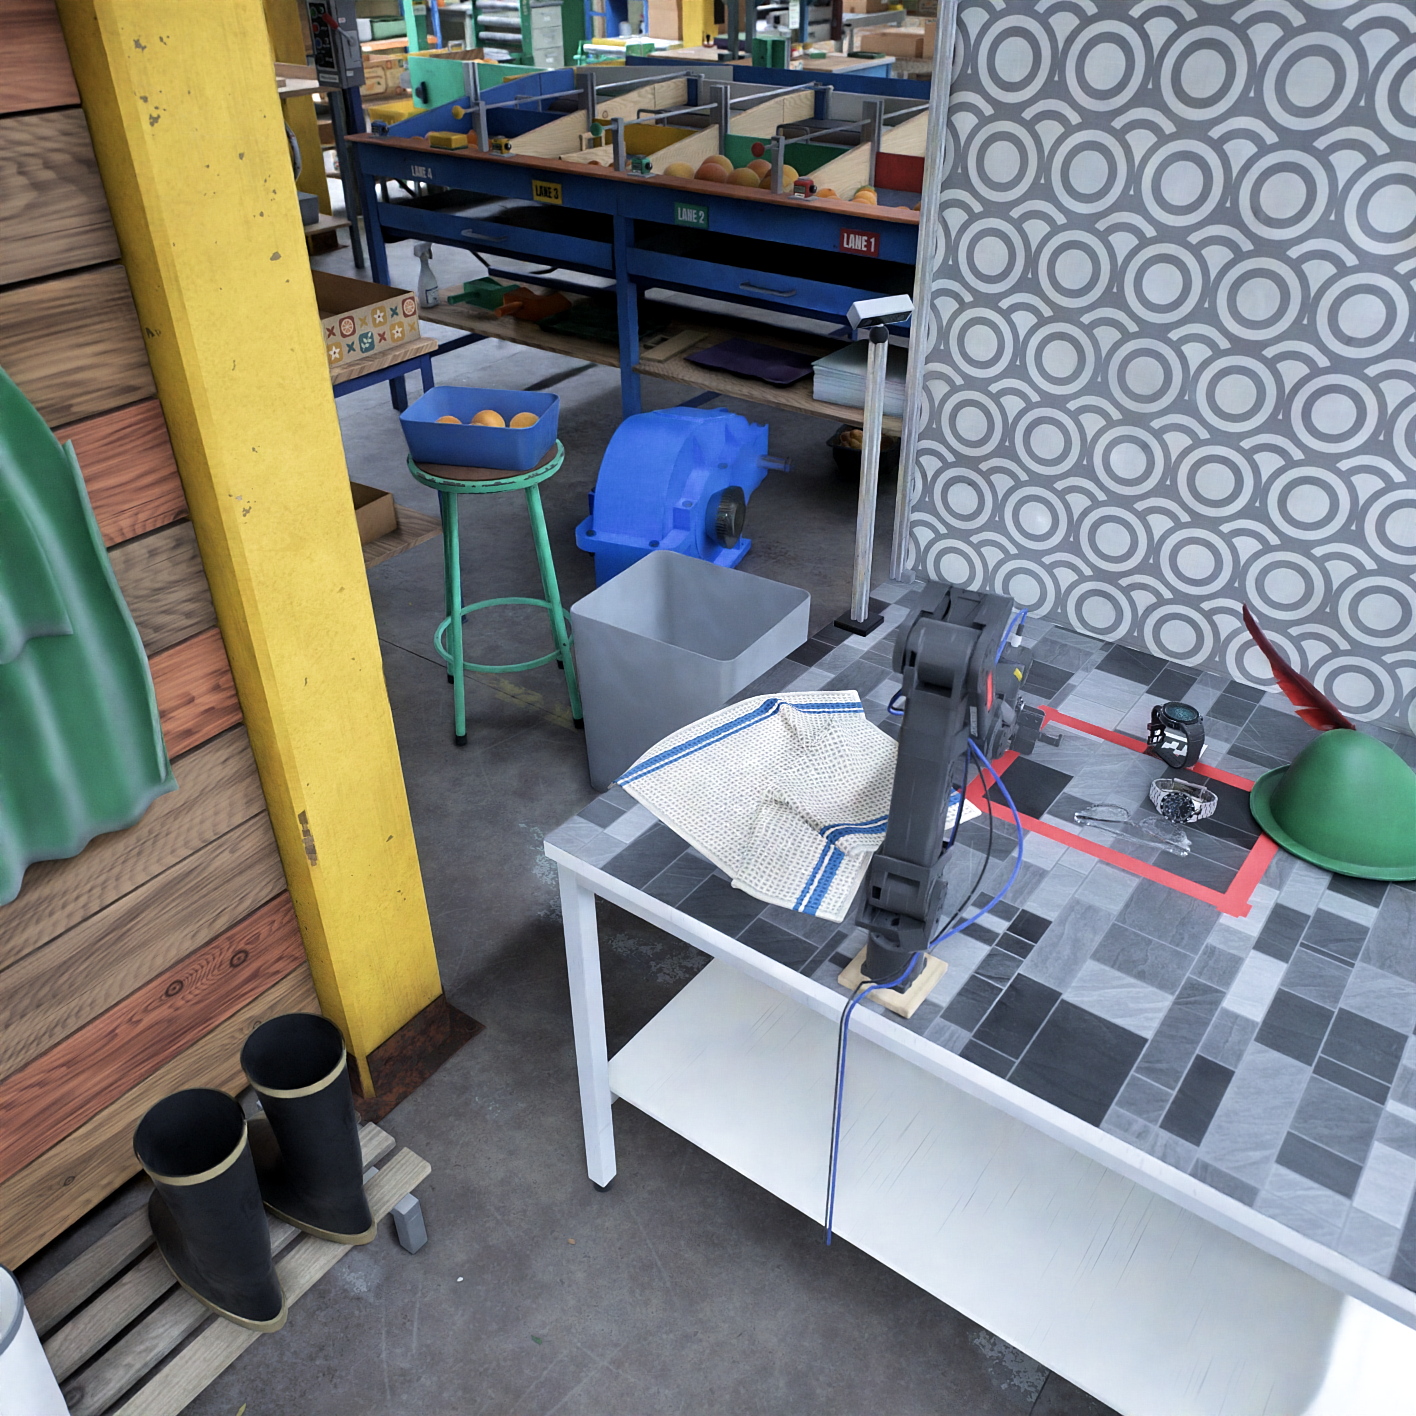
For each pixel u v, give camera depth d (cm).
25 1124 159.9
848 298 338.6
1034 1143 172.3
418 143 404.6
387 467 430.1
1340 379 156.4
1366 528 162.7
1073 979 133.7
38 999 155.4
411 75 688.9
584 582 359.1
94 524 135.6
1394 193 144.0
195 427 141.3
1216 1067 123.8
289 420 149.0
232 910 177.0
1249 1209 110.8
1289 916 141.8
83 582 139.4
